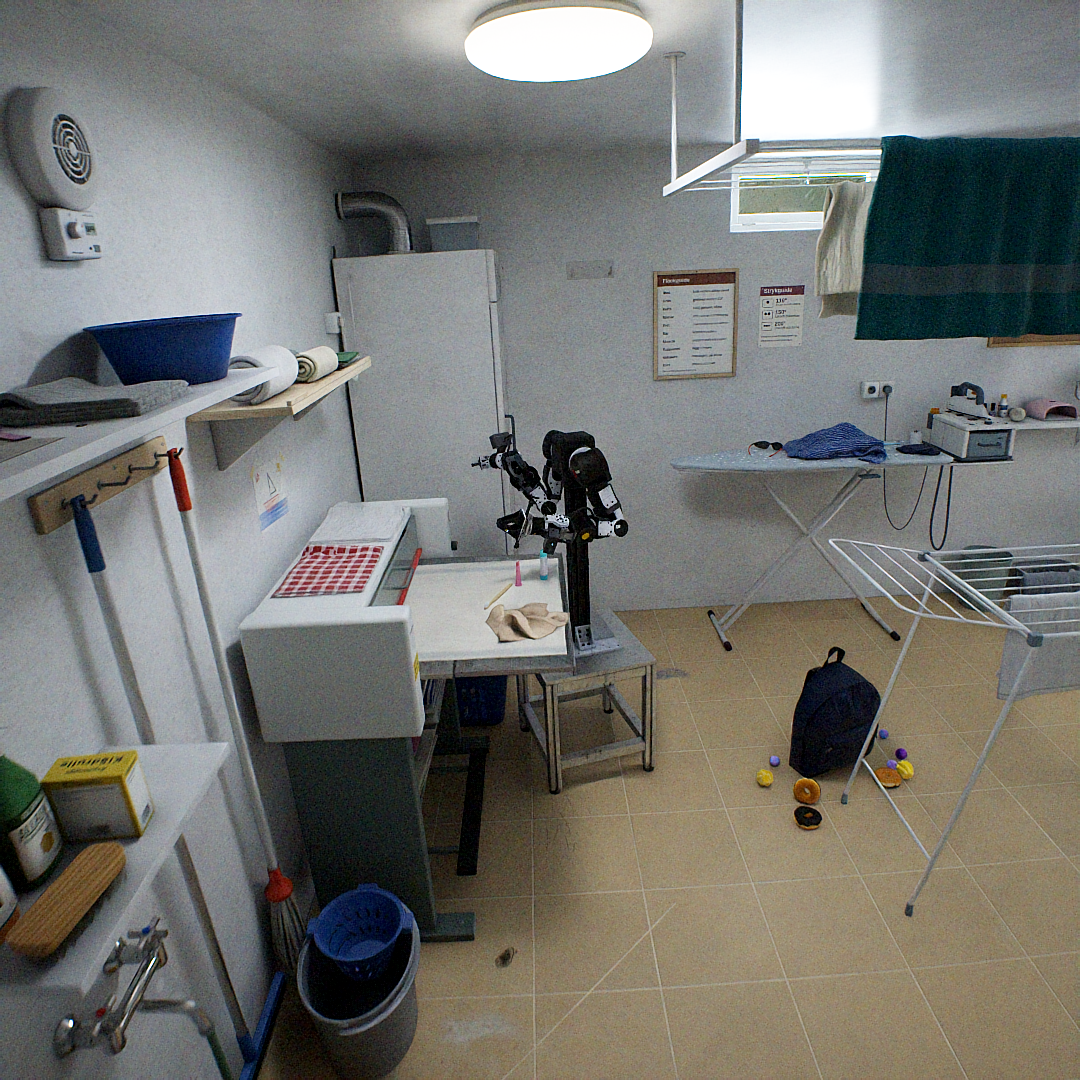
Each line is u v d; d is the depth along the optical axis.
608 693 2.992
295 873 2.071
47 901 0.832
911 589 3.943
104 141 1.281
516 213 3.264
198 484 1.617
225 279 1.808
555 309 3.413
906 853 2.245
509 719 3.068
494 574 2.393
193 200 1.641
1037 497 3.765
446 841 2.418
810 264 3.352
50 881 0.921
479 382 2.919
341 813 1.894
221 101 1.810
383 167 3.189
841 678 2.540
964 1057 1.633
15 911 0.851
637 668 2.530
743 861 2.264
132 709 1.237
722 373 3.511
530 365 3.503
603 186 3.228
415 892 1.993
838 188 1.895
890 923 2.006
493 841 2.408
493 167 3.196
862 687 2.532
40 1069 0.980
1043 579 1.987
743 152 1.219
